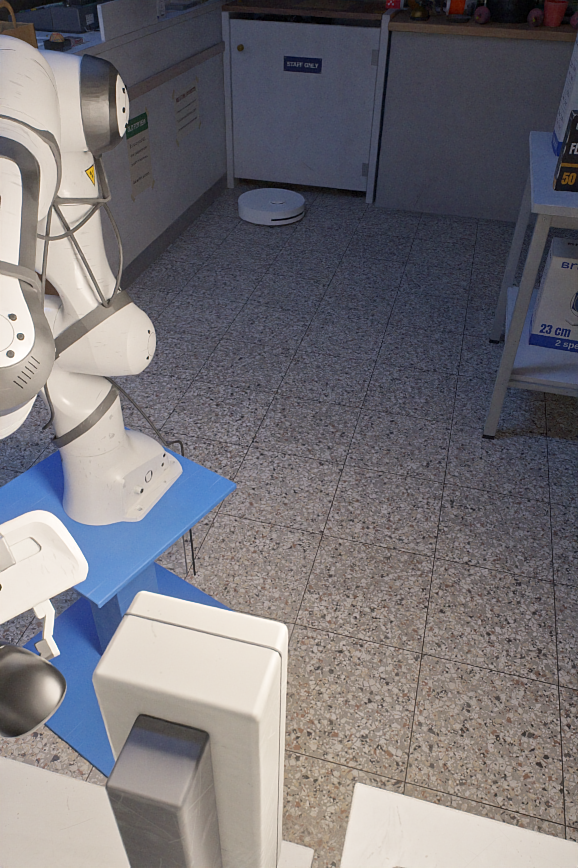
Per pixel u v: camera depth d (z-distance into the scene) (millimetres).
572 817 1297
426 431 2216
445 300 2928
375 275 3106
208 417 2254
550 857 658
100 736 1391
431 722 1441
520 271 3165
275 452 2121
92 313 947
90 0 2629
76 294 939
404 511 1929
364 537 1849
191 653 356
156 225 3147
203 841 374
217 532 1854
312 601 1680
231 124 3752
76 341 967
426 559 1792
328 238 3426
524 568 1774
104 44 2457
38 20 2578
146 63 2787
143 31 2713
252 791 375
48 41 2440
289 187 3999
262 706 336
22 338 522
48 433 2174
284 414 2274
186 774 327
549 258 2069
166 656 354
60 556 594
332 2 3547
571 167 1736
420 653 1571
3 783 791
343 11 3313
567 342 2143
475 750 1395
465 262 3232
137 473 1184
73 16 2537
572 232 3541
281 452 2121
